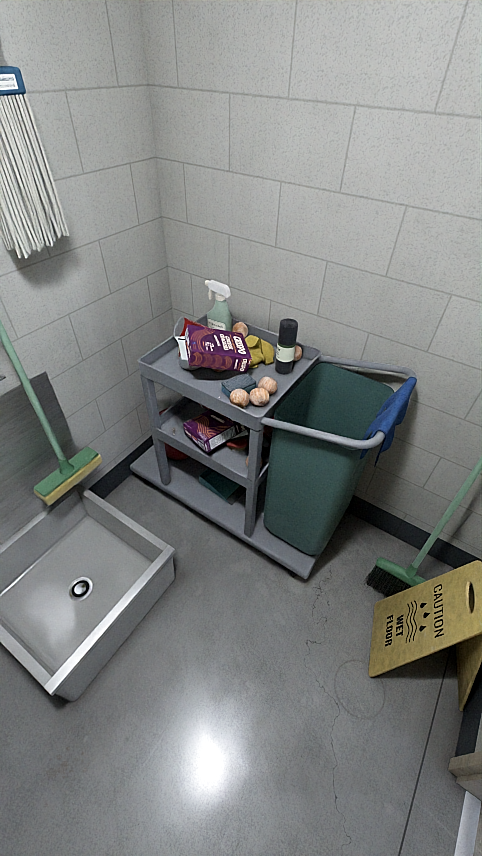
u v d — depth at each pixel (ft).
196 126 4.215
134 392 6.211
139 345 5.856
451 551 5.793
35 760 4.259
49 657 4.839
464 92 2.914
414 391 4.597
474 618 3.656
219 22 3.534
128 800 4.055
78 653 4.282
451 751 4.409
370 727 4.545
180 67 3.952
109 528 6.018
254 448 4.296
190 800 4.068
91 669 4.609
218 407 4.217
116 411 6.036
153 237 5.211
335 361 4.700
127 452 6.718
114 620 4.550
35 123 3.500
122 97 4.069
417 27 2.855
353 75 3.220
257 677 4.873
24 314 4.150
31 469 5.075
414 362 4.386
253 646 5.122
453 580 4.170
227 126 4.031
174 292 5.899
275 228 4.387
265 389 4.268
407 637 4.490
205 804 4.049
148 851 3.804
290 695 4.747
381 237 3.821
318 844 3.868
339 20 3.072
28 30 3.183
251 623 5.324
